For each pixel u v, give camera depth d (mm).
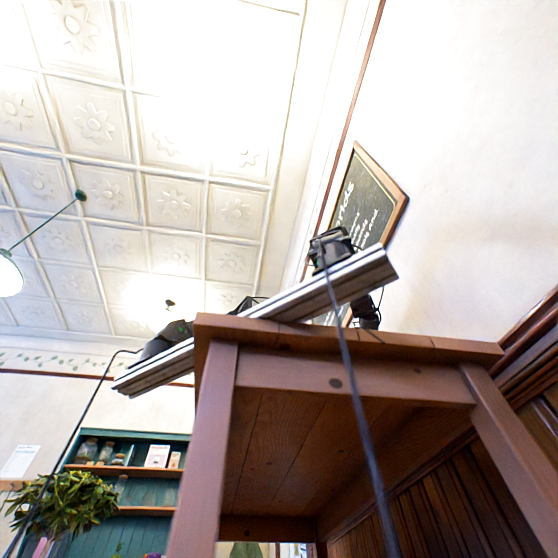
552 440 495
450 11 966
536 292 562
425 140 1005
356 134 1739
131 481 2890
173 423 3428
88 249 3032
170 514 2698
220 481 322
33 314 3594
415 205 1016
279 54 2045
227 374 429
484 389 485
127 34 1980
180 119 2289
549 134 581
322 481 919
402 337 508
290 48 2031
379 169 1304
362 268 429
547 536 360
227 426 370
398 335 511
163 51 2021
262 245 3012
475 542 613
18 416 3224
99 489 1966
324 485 943
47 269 3187
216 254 3082
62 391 3504
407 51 1225
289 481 916
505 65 712
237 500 1034
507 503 556
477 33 825
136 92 2176
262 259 3137
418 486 801
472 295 714
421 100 1064
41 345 3901
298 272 3017
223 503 1054
